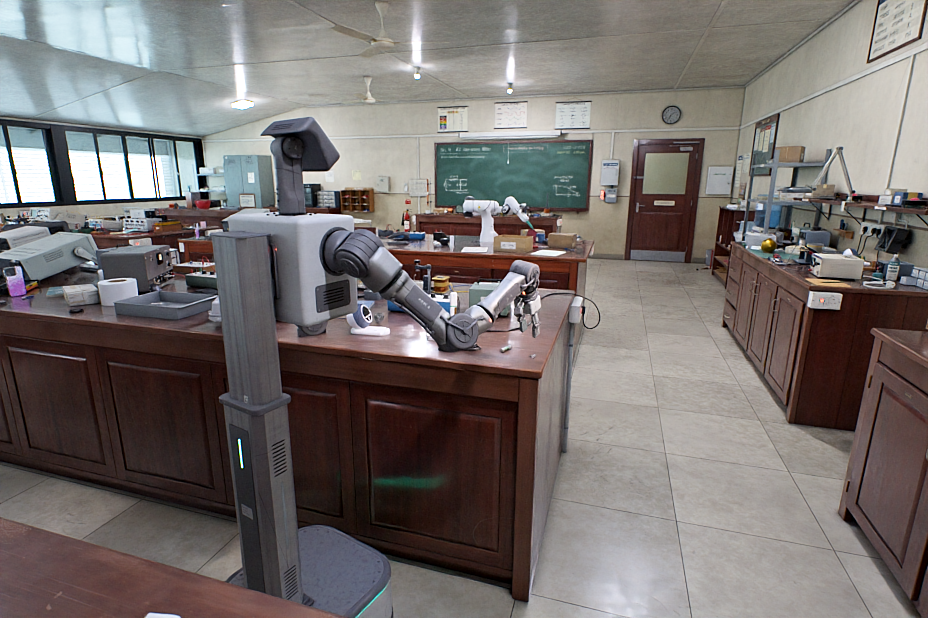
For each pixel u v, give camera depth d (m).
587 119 9.147
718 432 3.023
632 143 9.016
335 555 1.667
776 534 2.154
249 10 4.680
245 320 1.210
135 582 0.750
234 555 2.025
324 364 1.834
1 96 7.156
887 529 1.874
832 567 1.971
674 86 8.391
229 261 1.192
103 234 5.401
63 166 8.882
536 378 1.594
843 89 4.523
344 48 6.033
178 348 2.033
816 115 5.119
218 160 11.737
